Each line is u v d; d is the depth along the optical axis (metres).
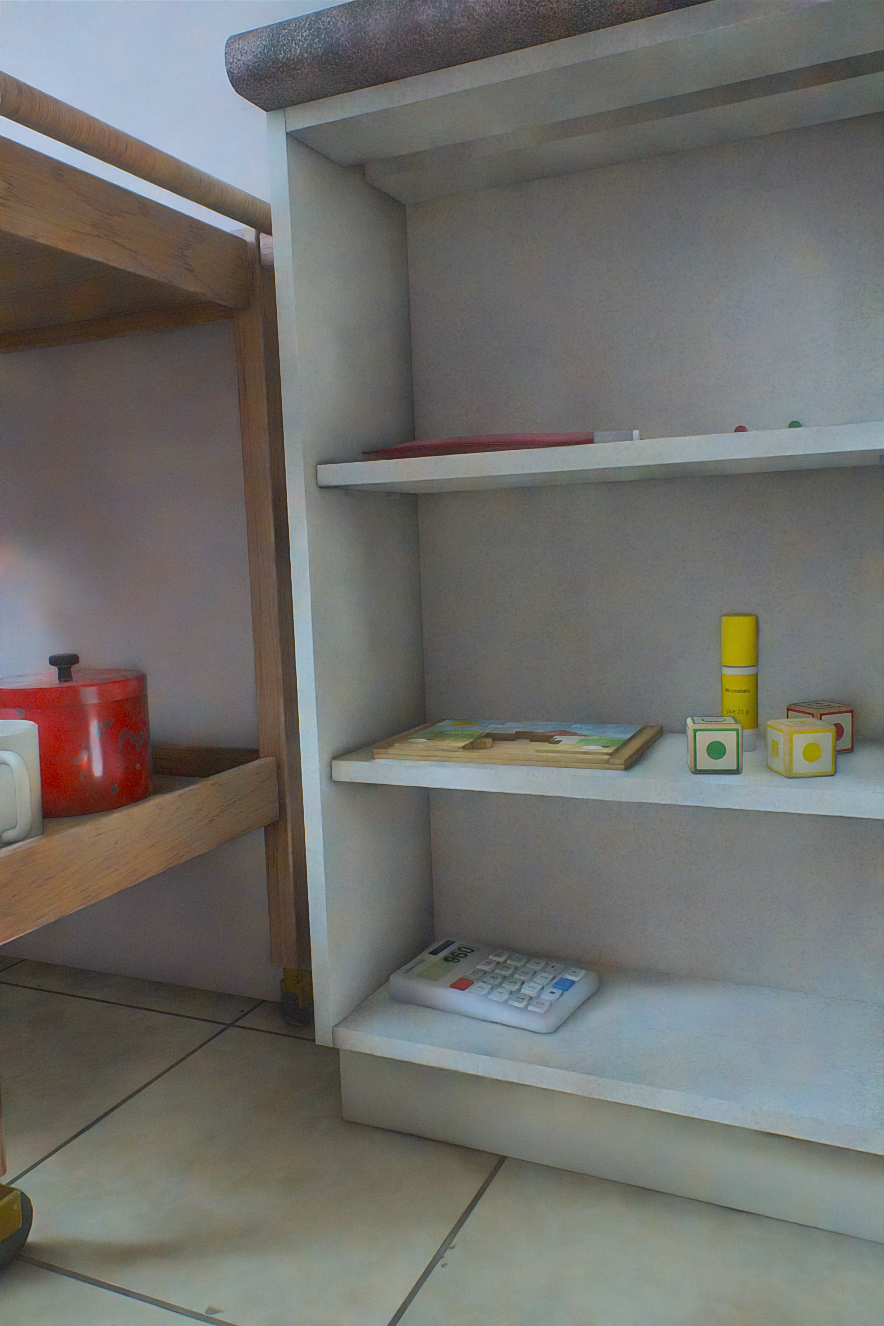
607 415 0.849
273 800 0.969
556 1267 0.674
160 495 1.070
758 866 0.841
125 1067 0.957
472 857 0.946
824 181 0.765
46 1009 1.087
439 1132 0.816
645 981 0.868
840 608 0.793
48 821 0.888
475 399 0.895
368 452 0.789
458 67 0.678
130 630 1.106
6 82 0.592
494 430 0.891
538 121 0.733
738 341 0.801
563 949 0.919
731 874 0.850
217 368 1.023
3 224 0.683
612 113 0.751
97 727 0.901
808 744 0.677
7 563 1.167
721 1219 0.715
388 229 0.874
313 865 0.796
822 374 0.780
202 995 1.104
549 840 0.913
